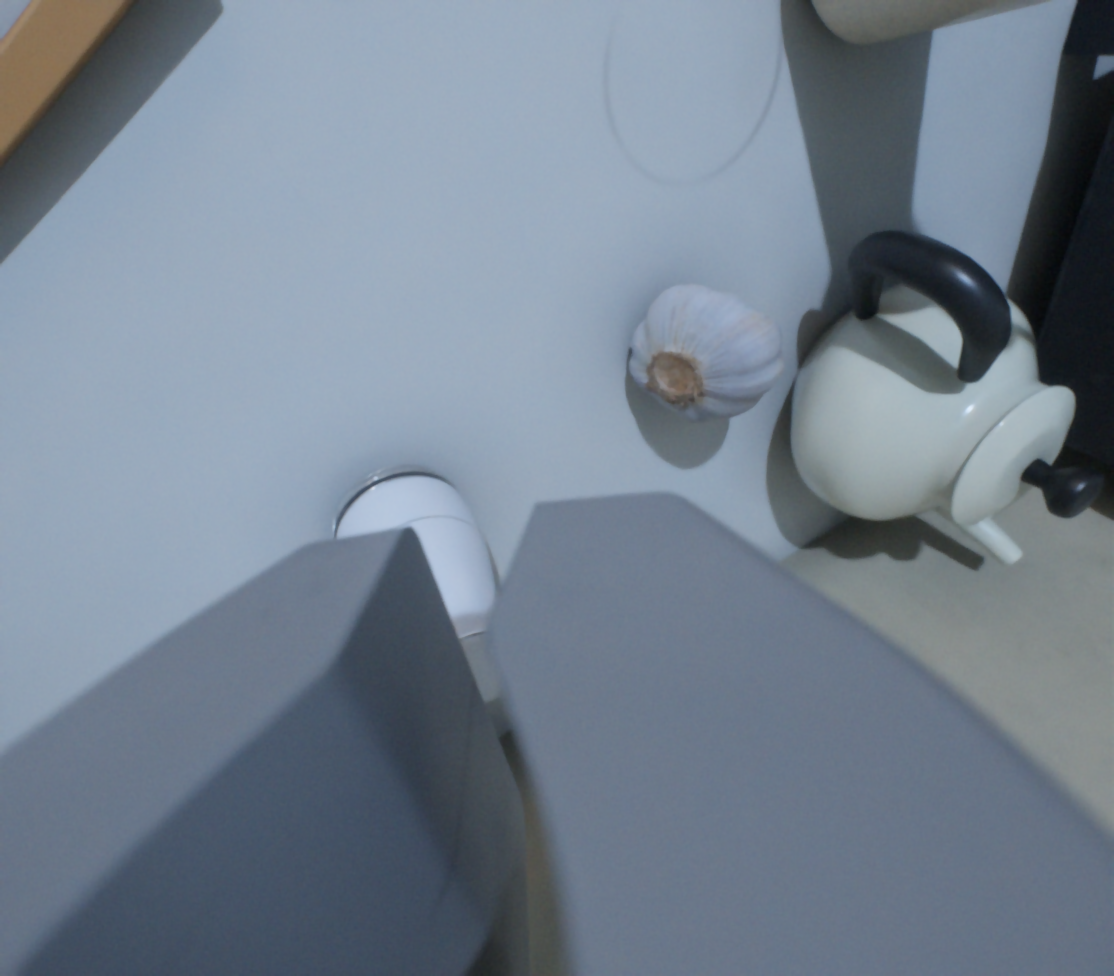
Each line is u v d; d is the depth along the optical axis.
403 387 0.233
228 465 0.218
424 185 0.199
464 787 0.073
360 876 0.051
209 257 0.182
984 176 0.318
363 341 0.217
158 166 0.166
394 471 0.243
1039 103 0.309
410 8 0.173
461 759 0.074
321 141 0.180
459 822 0.069
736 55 0.224
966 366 0.246
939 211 0.317
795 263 0.290
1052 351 0.367
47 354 0.177
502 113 0.198
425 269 0.213
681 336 0.236
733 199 0.256
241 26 0.160
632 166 0.228
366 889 0.052
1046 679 0.339
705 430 0.323
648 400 0.294
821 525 0.430
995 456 0.265
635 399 0.289
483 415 0.256
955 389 0.270
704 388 0.238
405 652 0.062
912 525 0.427
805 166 0.264
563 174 0.218
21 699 0.229
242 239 0.184
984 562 0.396
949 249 0.222
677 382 0.246
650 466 0.318
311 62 0.170
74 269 0.170
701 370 0.235
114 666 0.239
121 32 0.151
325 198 0.188
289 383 0.212
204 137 0.168
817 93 0.248
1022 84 0.296
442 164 0.198
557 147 0.212
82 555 0.211
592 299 0.250
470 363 0.240
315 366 0.214
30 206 0.160
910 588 0.394
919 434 0.276
